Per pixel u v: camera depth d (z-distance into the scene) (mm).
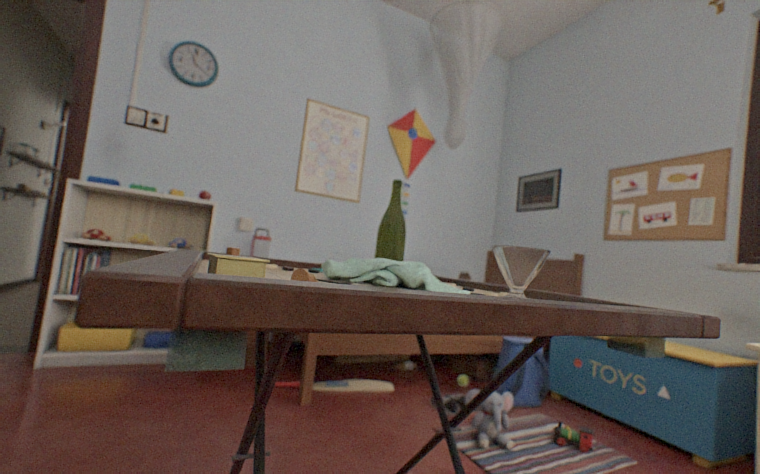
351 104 2737
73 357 1799
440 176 3104
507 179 3289
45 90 3855
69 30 3832
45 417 1304
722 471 1495
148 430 1279
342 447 1311
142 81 2142
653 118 2227
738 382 1576
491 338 2149
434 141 3053
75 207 1863
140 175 2140
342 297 302
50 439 1176
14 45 3263
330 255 2671
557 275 2647
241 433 1327
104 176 2064
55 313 1812
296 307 285
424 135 3009
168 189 2205
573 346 2056
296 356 2396
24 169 3657
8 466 1037
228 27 2350
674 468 1459
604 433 1707
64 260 1792
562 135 2808
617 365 1830
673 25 2202
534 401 1936
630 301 2212
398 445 1371
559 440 1514
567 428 1530
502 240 3252
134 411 1404
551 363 2169
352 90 2740
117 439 1206
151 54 2162
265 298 275
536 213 2944
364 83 2784
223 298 262
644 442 1665
